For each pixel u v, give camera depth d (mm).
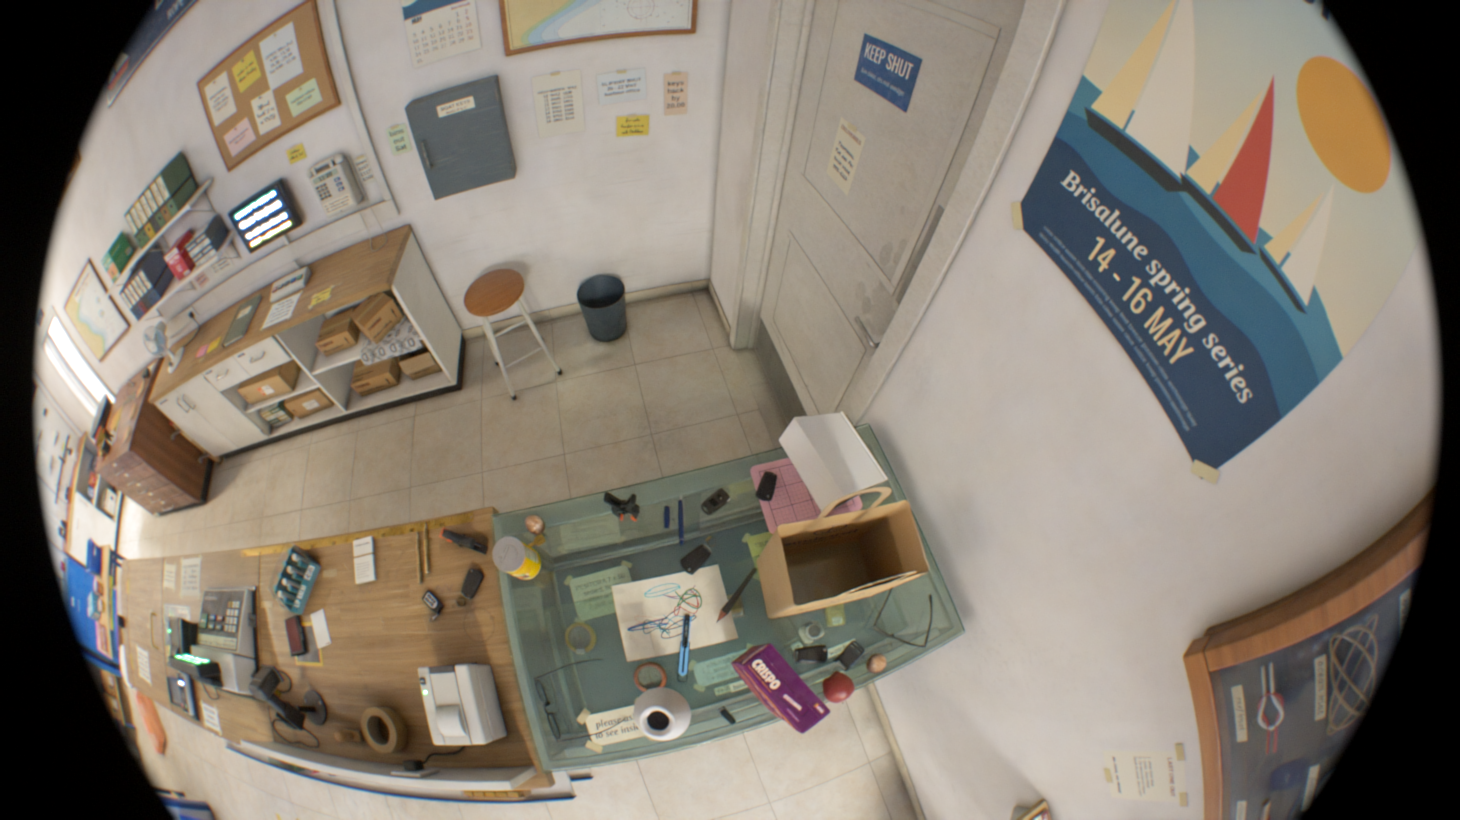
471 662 694
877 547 856
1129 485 455
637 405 2201
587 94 1486
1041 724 607
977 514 820
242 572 637
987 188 605
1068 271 505
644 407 2198
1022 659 689
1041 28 361
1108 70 309
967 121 695
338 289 1332
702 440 2125
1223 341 282
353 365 1977
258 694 348
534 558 816
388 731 566
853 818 1163
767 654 618
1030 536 672
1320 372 142
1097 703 471
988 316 699
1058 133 436
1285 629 131
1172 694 316
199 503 1305
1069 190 458
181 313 977
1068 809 453
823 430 1033
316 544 773
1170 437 381
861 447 1075
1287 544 180
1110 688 450
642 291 2560
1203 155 235
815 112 1221
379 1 728
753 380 2353
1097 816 364
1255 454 246
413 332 1724
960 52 627
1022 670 687
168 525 1079
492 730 592
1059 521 600
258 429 1541
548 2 1068
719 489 981
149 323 794
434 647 720
